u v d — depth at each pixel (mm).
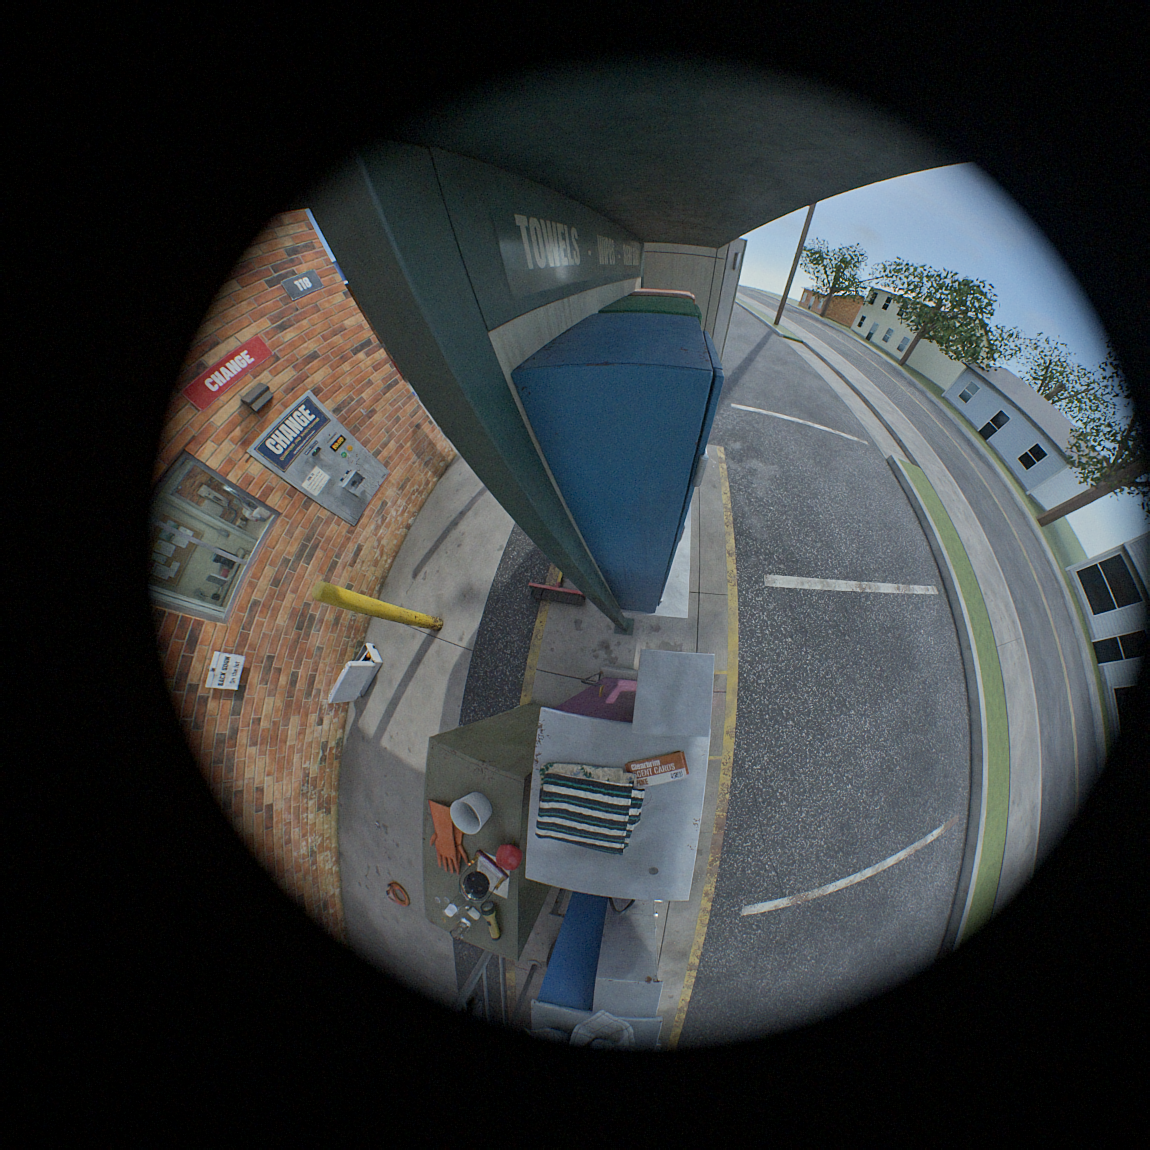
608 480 271
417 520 1874
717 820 917
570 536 350
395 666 1211
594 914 266
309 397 566
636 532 383
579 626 1510
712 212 138
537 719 991
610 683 991
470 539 1791
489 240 65
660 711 394
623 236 259
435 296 59
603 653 1435
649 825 309
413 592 1521
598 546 450
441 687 1210
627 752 391
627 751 392
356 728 875
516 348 144
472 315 87
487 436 143
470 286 75
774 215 108
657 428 198
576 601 1540
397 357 75
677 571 1218
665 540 399
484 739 617
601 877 235
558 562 387
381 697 1066
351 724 875
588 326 215
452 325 78
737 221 155
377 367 1016
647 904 271
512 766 511
